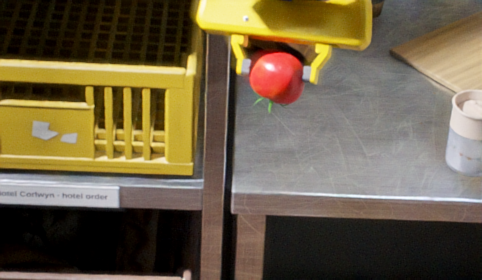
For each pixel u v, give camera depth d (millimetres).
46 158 1776
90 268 2171
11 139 1757
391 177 1839
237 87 1997
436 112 1994
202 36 2091
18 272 2025
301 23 1480
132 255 2134
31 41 2068
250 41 2093
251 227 1838
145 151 1783
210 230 1848
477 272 2760
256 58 2075
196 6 1863
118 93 1956
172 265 2198
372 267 2732
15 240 2137
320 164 1848
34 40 2068
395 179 1836
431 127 1957
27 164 1779
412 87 2048
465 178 1855
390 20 2224
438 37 2168
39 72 1698
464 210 1822
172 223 2296
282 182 1804
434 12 2263
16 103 1724
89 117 1745
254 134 1895
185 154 1789
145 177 1816
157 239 2251
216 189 1808
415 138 1928
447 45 2149
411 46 2134
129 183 1802
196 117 1894
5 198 1792
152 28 2135
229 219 2632
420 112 1989
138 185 1801
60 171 1808
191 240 1999
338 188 1805
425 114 1986
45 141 1762
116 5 2179
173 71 1713
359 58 2107
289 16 1483
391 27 2203
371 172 1845
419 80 2068
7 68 1691
